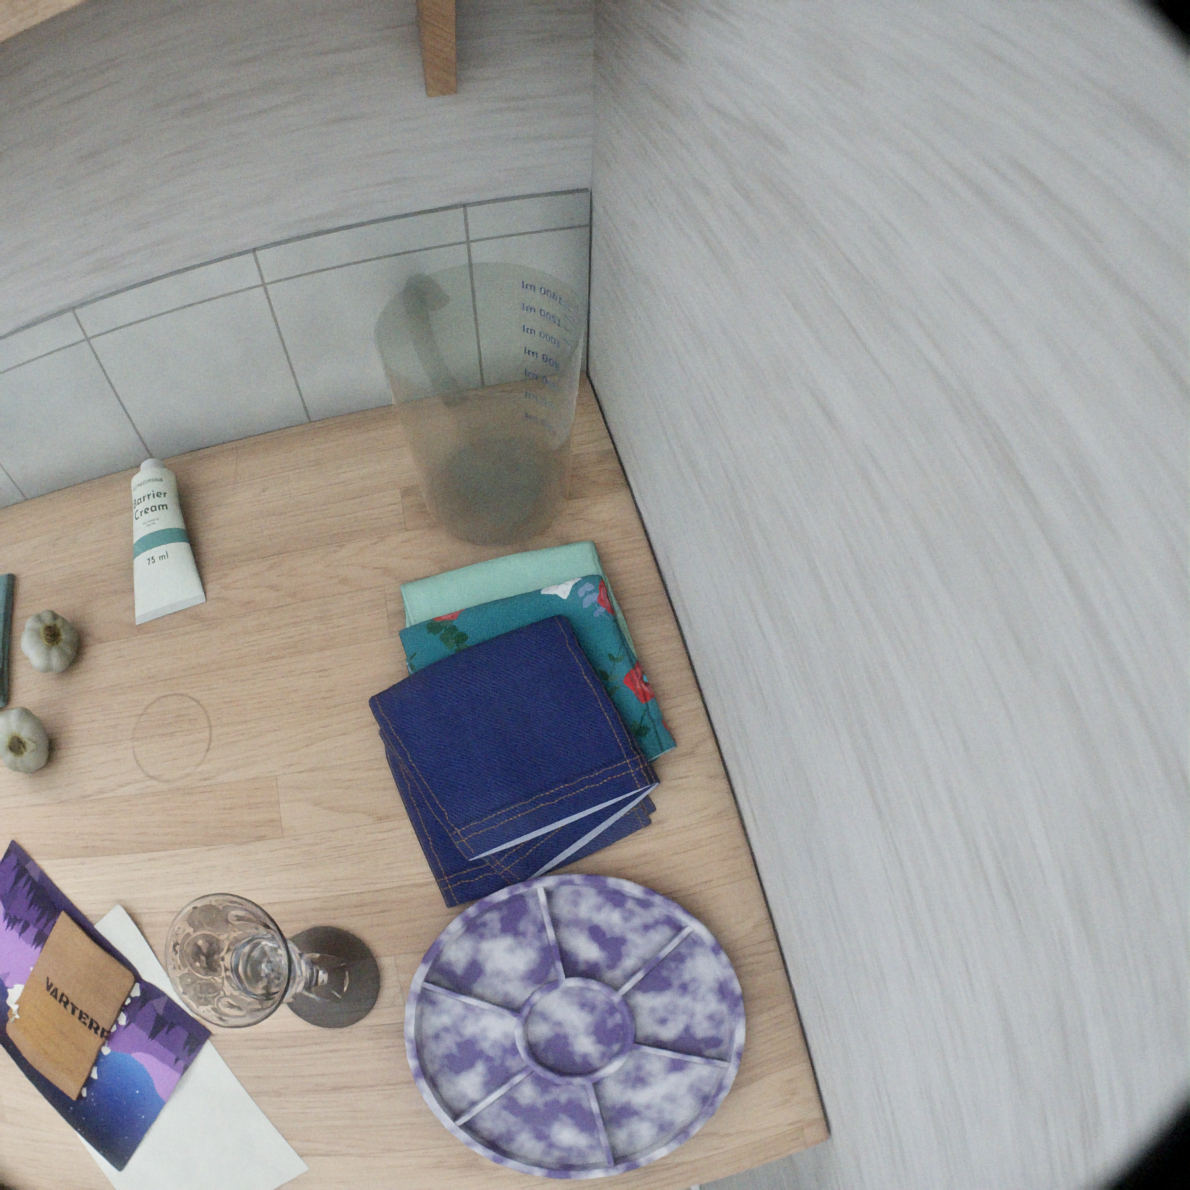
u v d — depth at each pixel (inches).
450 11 12.23
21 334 17.35
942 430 7.33
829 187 8.12
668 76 11.80
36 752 16.97
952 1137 7.75
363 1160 12.68
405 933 15.83
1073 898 5.77
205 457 23.51
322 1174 12.37
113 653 19.61
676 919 15.62
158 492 20.89
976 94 4.96
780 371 11.07
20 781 17.31
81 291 17.34
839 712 11.31
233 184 16.40
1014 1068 6.48
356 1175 12.43
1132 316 4.19
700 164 11.77
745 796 16.97
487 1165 12.76
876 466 8.93
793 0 7.08
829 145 7.76
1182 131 2.93
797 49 7.53
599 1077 13.49
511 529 21.72
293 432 23.94
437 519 21.14
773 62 8.21
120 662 19.46
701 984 14.95
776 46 7.96
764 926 15.79
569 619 19.11
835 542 10.51
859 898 11.23
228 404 22.45
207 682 19.19
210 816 17.19
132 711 18.66
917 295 7.10
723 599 16.20
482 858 16.60
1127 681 5.02
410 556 21.28
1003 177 5.12
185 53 12.74
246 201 16.97
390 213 18.62
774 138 9.01
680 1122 13.14
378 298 20.69
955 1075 7.92
